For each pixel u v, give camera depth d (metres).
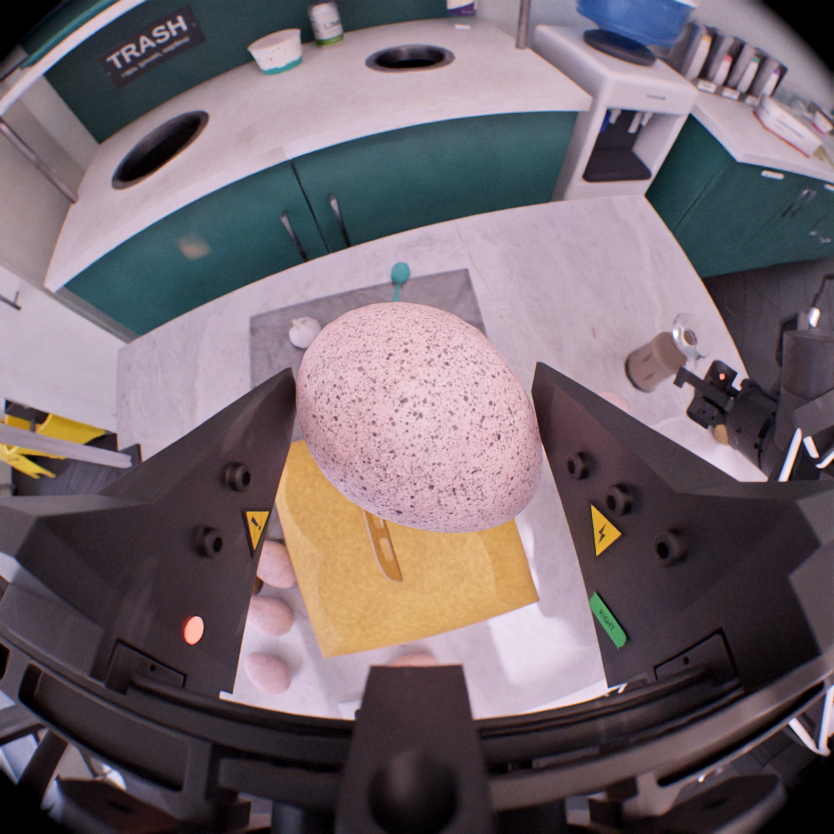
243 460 0.071
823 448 0.122
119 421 0.568
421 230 0.610
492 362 0.084
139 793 0.884
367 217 0.672
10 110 0.268
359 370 0.076
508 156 0.586
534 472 0.091
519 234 0.595
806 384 0.127
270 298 0.598
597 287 0.561
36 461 1.400
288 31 0.461
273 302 0.595
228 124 0.469
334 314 0.578
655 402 0.507
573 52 0.476
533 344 0.543
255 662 0.412
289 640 0.461
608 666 0.059
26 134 0.350
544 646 0.436
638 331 0.537
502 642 0.443
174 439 0.549
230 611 0.064
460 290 0.572
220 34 0.448
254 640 0.463
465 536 0.360
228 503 0.065
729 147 0.513
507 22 0.588
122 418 0.569
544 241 0.589
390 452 0.075
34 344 0.609
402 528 0.366
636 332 0.537
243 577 0.070
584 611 0.443
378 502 0.083
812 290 1.316
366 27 0.554
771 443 0.168
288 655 0.455
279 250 0.682
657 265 0.566
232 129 0.461
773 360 1.241
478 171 0.615
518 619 0.450
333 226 0.668
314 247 0.710
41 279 0.492
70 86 0.352
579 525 0.075
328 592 0.355
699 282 0.553
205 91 0.536
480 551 0.355
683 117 0.524
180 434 0.550
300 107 0.457
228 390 0.562
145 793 0.889
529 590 0.382
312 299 0.588
